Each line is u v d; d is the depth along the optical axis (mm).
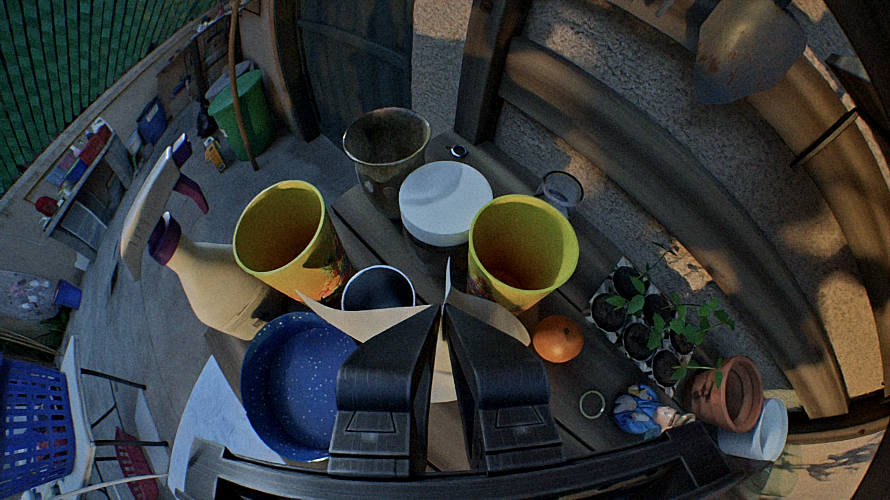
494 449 62
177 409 636
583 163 345
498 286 192
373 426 61
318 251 176
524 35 246
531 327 318
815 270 211
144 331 615
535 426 69
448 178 234
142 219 54
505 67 274
